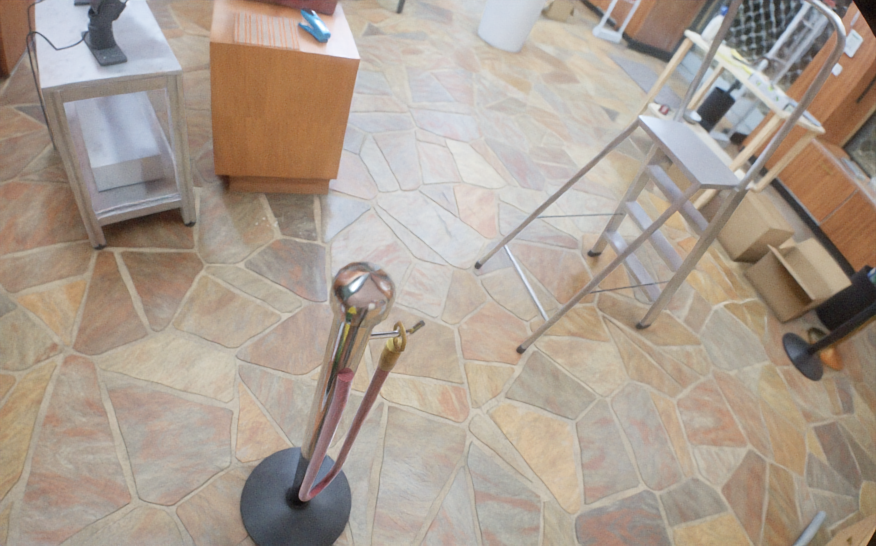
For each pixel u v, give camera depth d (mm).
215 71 1255
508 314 1702
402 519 1141
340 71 1372
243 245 1526
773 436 1736
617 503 1347
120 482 985
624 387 1653
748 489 1527
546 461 1369
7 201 1328
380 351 1433
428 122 2389
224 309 1356
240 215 1603
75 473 960
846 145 3422
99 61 986
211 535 984
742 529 1414
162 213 1502
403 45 2918
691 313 2067
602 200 2444
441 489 1221
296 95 1397
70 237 1332
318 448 637
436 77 2759
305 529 1031
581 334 1755
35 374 1058
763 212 2372
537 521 1241
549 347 1662
